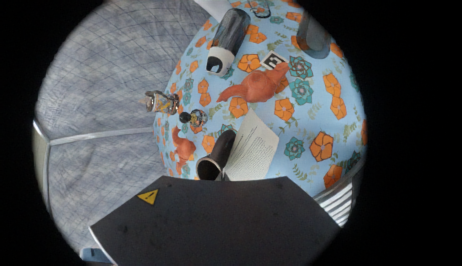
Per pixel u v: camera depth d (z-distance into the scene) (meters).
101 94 0.271
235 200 0.050
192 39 0.291
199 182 0.079
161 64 0.355
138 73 0.328
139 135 0.660
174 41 0.270
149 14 0.099
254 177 0.175
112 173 0.389
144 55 0.266
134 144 0.594
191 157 0.395
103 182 0.321
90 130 0.351
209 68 0.225
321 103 0.071
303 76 0.087
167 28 0.195
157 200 0.052
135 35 0.158
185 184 0.076
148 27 0.155
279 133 0.160
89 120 0.305
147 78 0.382
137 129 0.651
